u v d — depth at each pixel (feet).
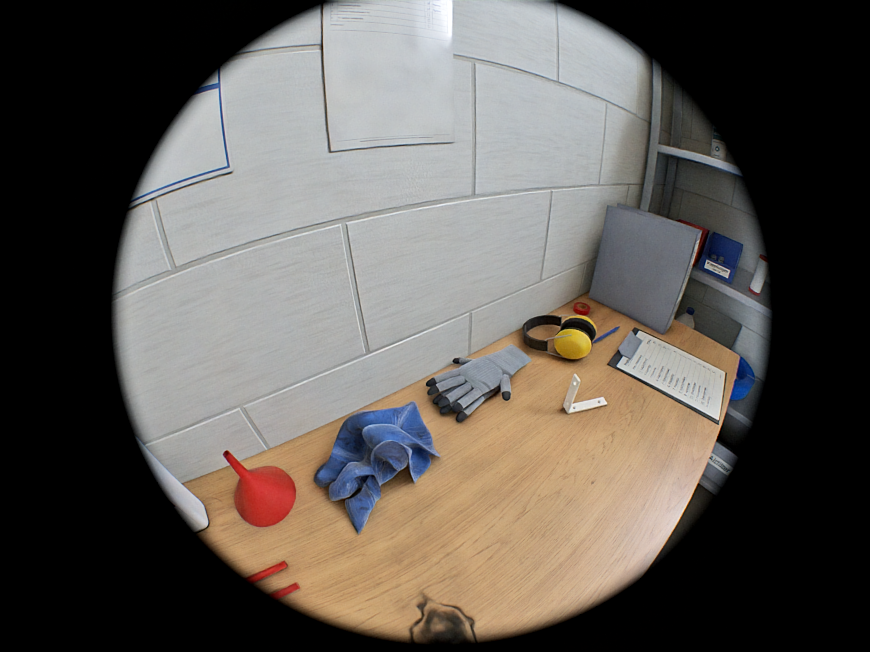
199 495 1.238
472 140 1.573
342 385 1.783
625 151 2.616
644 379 2.008
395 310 1.783
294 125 1.030
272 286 1.285
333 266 1.433
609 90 2.063
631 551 1.011
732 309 3.344
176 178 0.821
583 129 2.077
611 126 2.292
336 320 1.574
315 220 1.279
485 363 2.101
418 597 0.954
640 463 1.440
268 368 1.435
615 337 2.500
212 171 0.906
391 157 1.353
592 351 2.354
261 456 1.552
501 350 2.253
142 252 0.842
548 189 2.140
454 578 1.033
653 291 2.459
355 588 0.972
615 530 1.132
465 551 1.146
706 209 3.286
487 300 2.254
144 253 0.850
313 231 1.299
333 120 1.105
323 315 1.514
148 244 0.849
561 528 1.199
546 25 1.415
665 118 2.991
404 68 1.150
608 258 2.771
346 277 1.502
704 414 1.632
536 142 1.850
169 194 0.835
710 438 1.462
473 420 1.832
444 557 1.124
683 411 1.706
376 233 1.493
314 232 1.302
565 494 1.358
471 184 1.711
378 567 1.073
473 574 1.046
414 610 0.899
